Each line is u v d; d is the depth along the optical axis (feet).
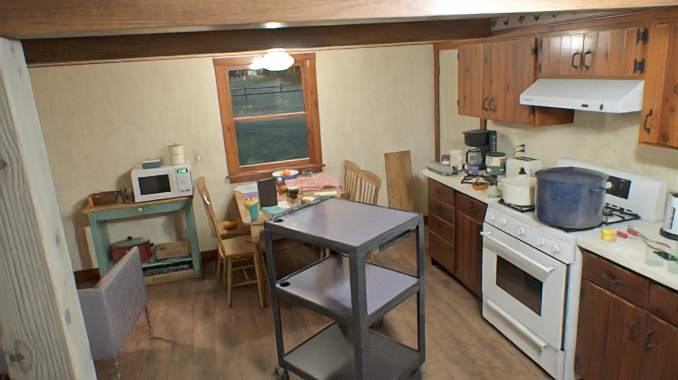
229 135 14.747
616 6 4.858
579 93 8.387
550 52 9.302
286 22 4.019
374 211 8.463
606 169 9.201
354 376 8.319
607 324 7.537
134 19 3.684
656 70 7.182
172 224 14.957
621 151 9.236
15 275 3.860
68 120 13.474
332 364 8.692
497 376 9.011
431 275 13.381
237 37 9.440
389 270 8.898
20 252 3.830
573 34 8.675
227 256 12.038
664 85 7.088
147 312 10.933
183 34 9.158
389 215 8.190
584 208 7.860
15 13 3.464
